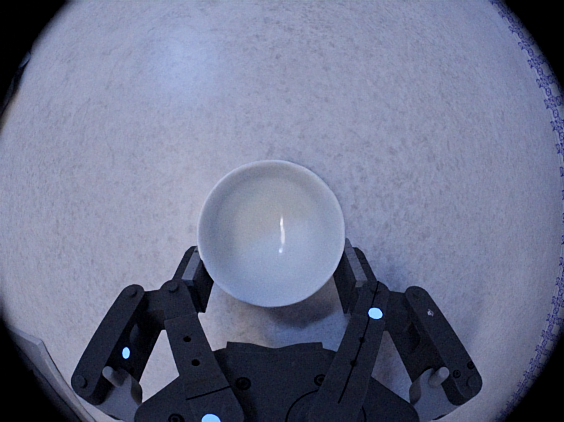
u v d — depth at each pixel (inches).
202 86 5.92
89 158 5.55
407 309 3.19
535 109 8.15
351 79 6.39
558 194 8.80
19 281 4.95
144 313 3.06
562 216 9.11
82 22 4.92
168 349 5.99
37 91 4.83
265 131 6.16
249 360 2.40
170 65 5.77
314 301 6.44
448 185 6.87
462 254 7.05
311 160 6.32
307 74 6.24
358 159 6.46
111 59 5.44
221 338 6.17
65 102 5.24
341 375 2.01
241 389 2.02
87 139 5.51
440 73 6.81
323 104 6.32
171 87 5.81
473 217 7.07
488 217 7.21
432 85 6.75
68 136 5.37
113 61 5.46
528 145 7.77
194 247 4.72
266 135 6.17
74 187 5.50
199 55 5.86
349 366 2.11
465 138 6.96
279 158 6.22
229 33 5.93
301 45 6.19
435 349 2.32
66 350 5.38
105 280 5.72
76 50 5.09
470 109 7.01
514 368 8.99
